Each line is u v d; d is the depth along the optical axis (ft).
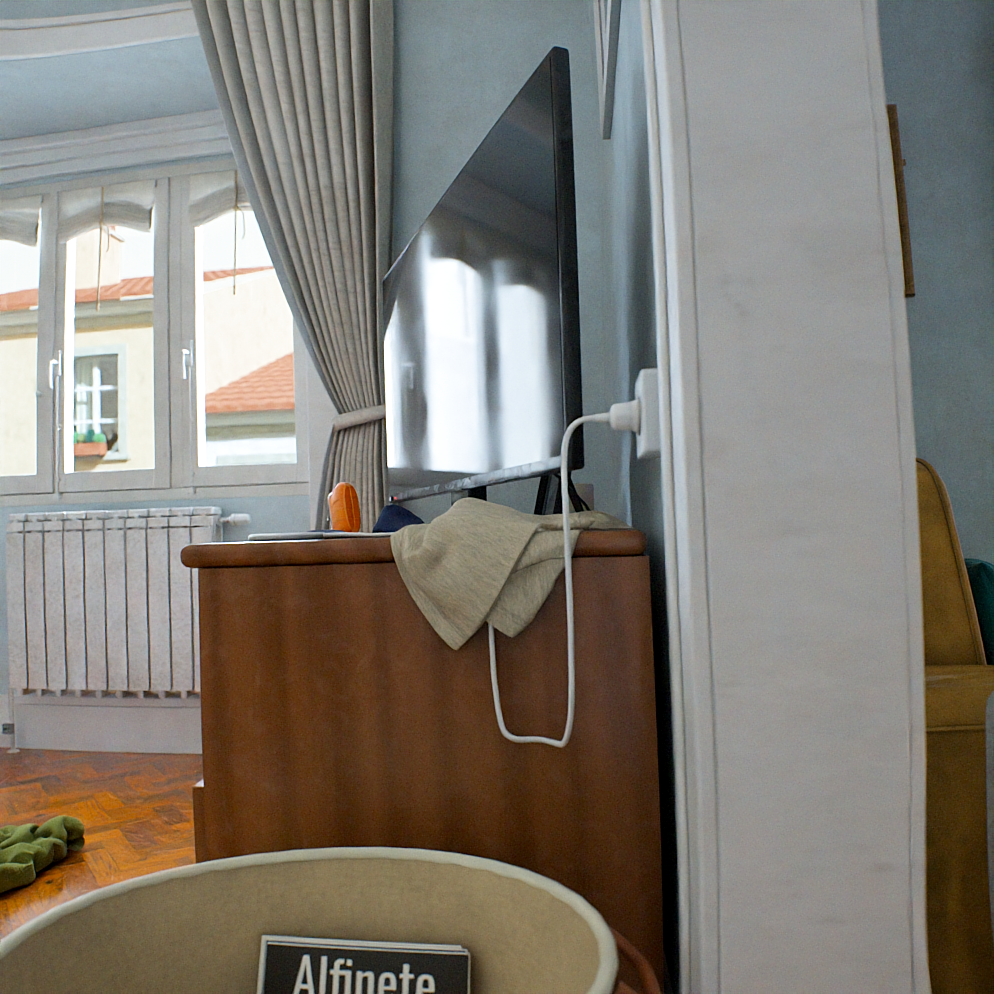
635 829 2.752
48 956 2.092
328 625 2.902
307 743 2.896
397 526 3.231
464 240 3.949
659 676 3.271
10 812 7.070
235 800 2.920
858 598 1.913
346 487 4.065
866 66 1.969
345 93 7.094
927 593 3.330
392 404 5.448
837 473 1.929
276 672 2.918
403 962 2.375
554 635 2.807
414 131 7.446
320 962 2.402
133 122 9.299
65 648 9.107
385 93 7.162
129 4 7.848
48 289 9.553
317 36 7.171
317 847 2.878
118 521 8.970
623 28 3.734
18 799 7.445
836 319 1.941
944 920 2.831
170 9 7.674
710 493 1.961
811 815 1.907
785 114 1.971
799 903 1.902
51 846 5.781
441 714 2.843
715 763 1.960
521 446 3.305
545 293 3.057
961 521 6.768
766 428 1.951
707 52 1.999
